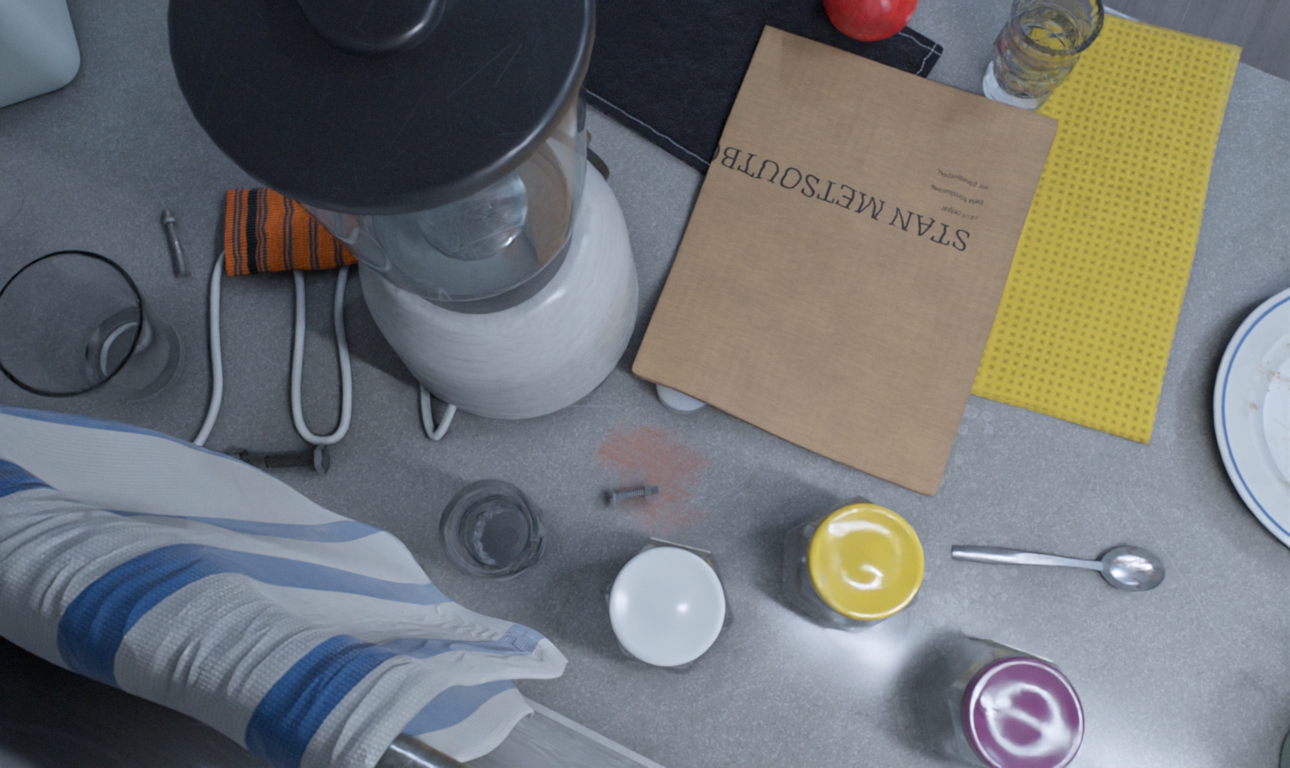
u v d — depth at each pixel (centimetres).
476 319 56.4
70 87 75.8
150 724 29.7
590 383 67.9
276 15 35.9
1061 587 68.0
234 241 71.9
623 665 67.2
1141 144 73.7
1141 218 72.6
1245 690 66.6
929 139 73.5
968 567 68.3
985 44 75.8
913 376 70.4
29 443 29.1
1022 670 57.5
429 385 66.0
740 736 66.3
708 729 66.4
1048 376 70.4
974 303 71.0
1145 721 66.2
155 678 22.1
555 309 57.1
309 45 35.6
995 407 70.4
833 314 71.4
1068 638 67.3
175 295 72.5
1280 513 67.0
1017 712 57.0
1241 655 67.0
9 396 71.2
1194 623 67.4
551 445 70.2
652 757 66.1
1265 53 173.2
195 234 73.4
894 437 69.6
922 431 69.7
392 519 69.3
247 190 73.4
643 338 71.6
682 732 66.4
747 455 69.9
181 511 34.7
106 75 75.9
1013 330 71.1
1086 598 67.8
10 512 23.1
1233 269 72.2
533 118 35.3
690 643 57.9
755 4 76.1
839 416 69.9
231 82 35.5
